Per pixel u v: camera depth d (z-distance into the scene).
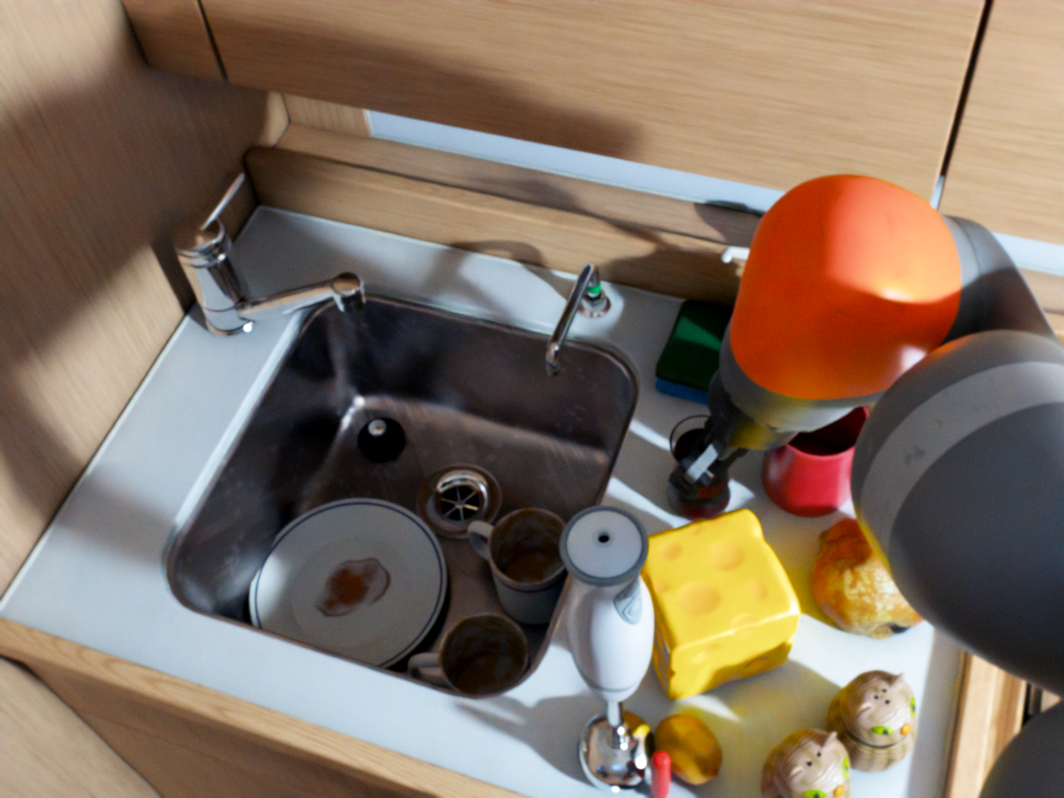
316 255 1.282
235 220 1.297
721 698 0.970
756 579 0.915
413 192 1.231
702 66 0.878
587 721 0.948
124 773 1.343
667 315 1.201
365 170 1.255
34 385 1.045
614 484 1.092
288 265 1.276
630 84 0.914
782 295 0.700
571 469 1.306
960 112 0.855
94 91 1.032
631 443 1.117
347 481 1.317
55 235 1.027
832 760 0.846
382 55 0.979
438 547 1.243
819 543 1.016
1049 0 0.746
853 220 0.679
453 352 1.279
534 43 0.915
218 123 1.223
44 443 1.077
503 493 1.295
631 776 0.914
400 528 1.265
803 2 0.807
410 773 0.932
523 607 1.170
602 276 1.229
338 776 1.048
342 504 1.282
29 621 1.053
